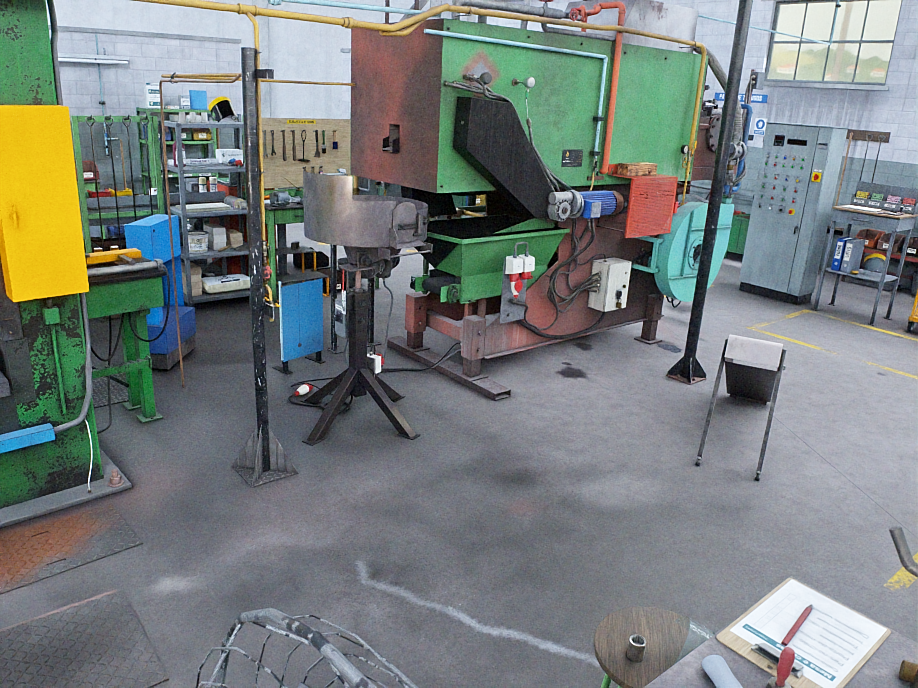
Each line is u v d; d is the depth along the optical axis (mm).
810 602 1524
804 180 7103
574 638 2633
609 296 5292
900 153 8235
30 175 2783
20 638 2466
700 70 5247
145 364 3829
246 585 2824
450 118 4029
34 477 3247
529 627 2679
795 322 6791
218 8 2994
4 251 2816
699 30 9946
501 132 4124
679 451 4117
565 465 3897
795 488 3766
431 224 4847
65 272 2973
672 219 5348
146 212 6043
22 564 2850
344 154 7068
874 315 6808
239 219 6615
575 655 2551
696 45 5114
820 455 4146
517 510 3447
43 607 2631
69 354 3208
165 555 2975
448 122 4028
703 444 3981
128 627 2555
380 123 4445
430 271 4741
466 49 3960
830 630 1441
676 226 5292
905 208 6743
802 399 4955
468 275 4603
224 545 3064
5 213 2759
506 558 3080
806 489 3760
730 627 1441
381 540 3161
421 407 4528
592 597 2860
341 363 5187
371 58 4401
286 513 3323
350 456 3876
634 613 1861
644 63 4918
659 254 5359
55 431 3195
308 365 5117
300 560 2995
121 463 3673
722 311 7030
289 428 4157
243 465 3694
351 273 7118
